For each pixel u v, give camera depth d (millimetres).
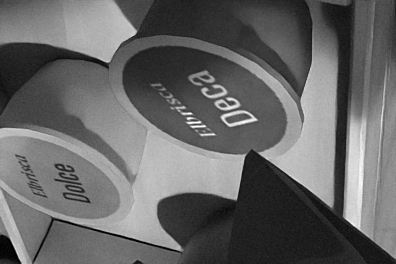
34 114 259
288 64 215
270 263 115
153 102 228
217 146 233
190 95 221
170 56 213
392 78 249
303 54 221
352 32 207
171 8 217
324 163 275
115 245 342
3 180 279
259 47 211
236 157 235
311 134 267
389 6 219
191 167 298
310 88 253
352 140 233
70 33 266
